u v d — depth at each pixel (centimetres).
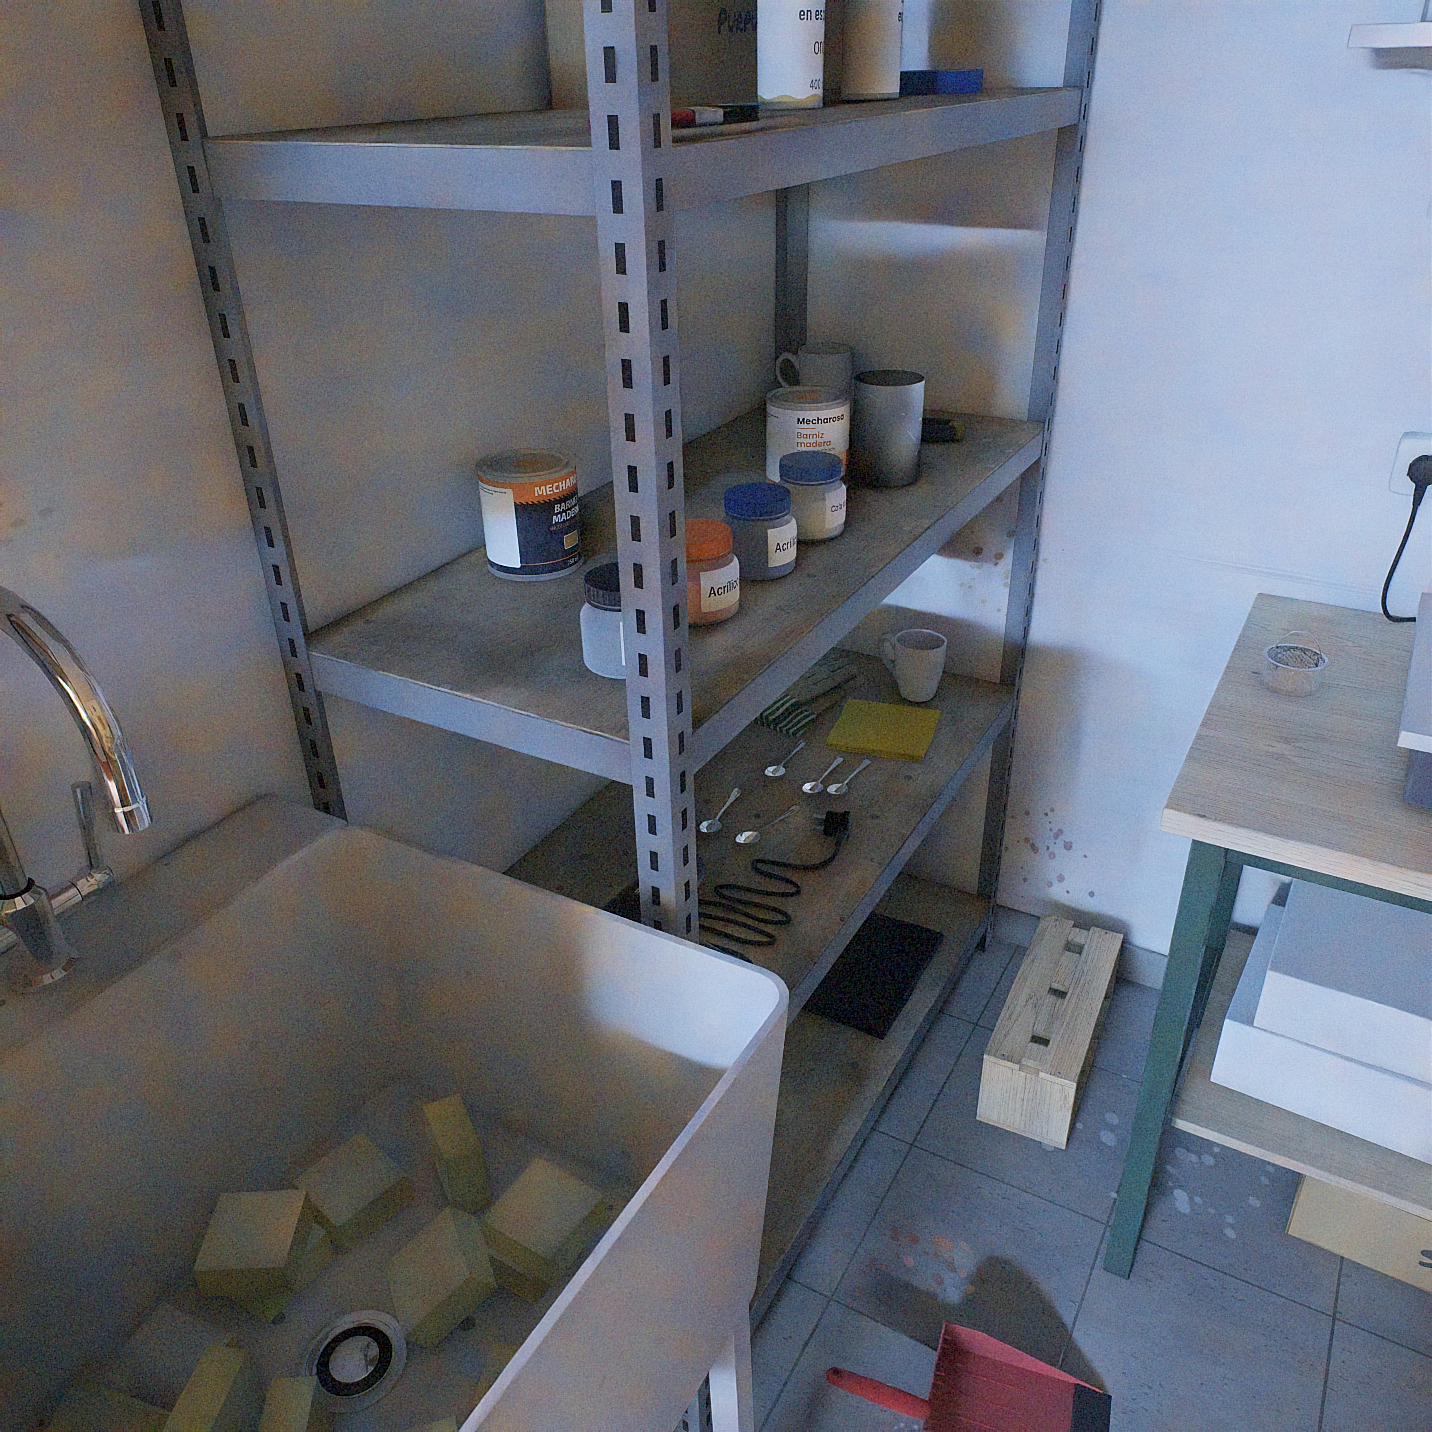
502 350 136.8
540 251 138.7
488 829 155.5
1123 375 174.5
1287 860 123.9
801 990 140.2
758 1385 153.8
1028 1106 184.9
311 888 112.2
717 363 179.5
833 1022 196.7
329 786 123.8
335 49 108.0
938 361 187.4
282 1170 115.3
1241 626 181.7
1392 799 128.9
